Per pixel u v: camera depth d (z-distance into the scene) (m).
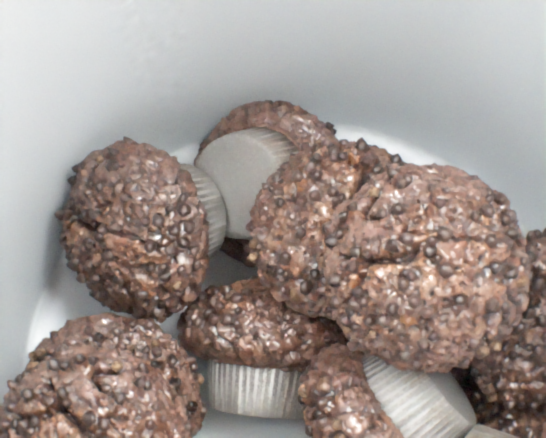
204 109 0.747
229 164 0.706
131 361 0.613
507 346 0.625
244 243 0.732
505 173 0.744
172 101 0.724
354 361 0.634
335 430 0.610
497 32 0.646
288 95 0.753
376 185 0.590
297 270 0.641
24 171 0.657
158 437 0.602
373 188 0.588
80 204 0.684
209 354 0.679
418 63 0.702
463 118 0.728
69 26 0.605
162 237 0.660
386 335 0.578
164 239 0.659
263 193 0.663
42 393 0.598
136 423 0.598
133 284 0.669
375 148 0.668
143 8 0.632
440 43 0.678
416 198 0.581
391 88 0.733
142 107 0.712
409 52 0.695
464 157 0.762
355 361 0.634
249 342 0.662
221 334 0.666
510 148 0.721
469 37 0.662
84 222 0.686
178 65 0.694
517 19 0.628
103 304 0.702
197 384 0.683
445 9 0.650
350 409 0.612
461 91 0.707
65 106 0.654
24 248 0.699
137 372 0.608
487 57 0.668
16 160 0.642
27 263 0.711
